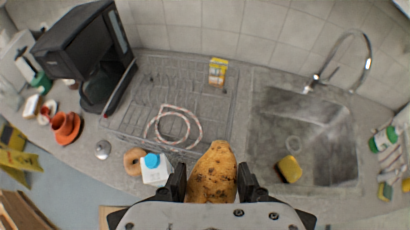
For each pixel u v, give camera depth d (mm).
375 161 428
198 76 645
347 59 492
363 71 280
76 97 604
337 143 597
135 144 476
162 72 659
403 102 478
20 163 976
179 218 73
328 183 562
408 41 250
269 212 73
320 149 648
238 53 661
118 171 454
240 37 591
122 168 460
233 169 148
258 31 546
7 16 530
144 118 550
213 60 543
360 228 596
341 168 525
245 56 665
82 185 1214
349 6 324
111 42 446
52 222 969
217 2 488
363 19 328
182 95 568
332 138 643
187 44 682
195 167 158
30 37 611
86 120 545
